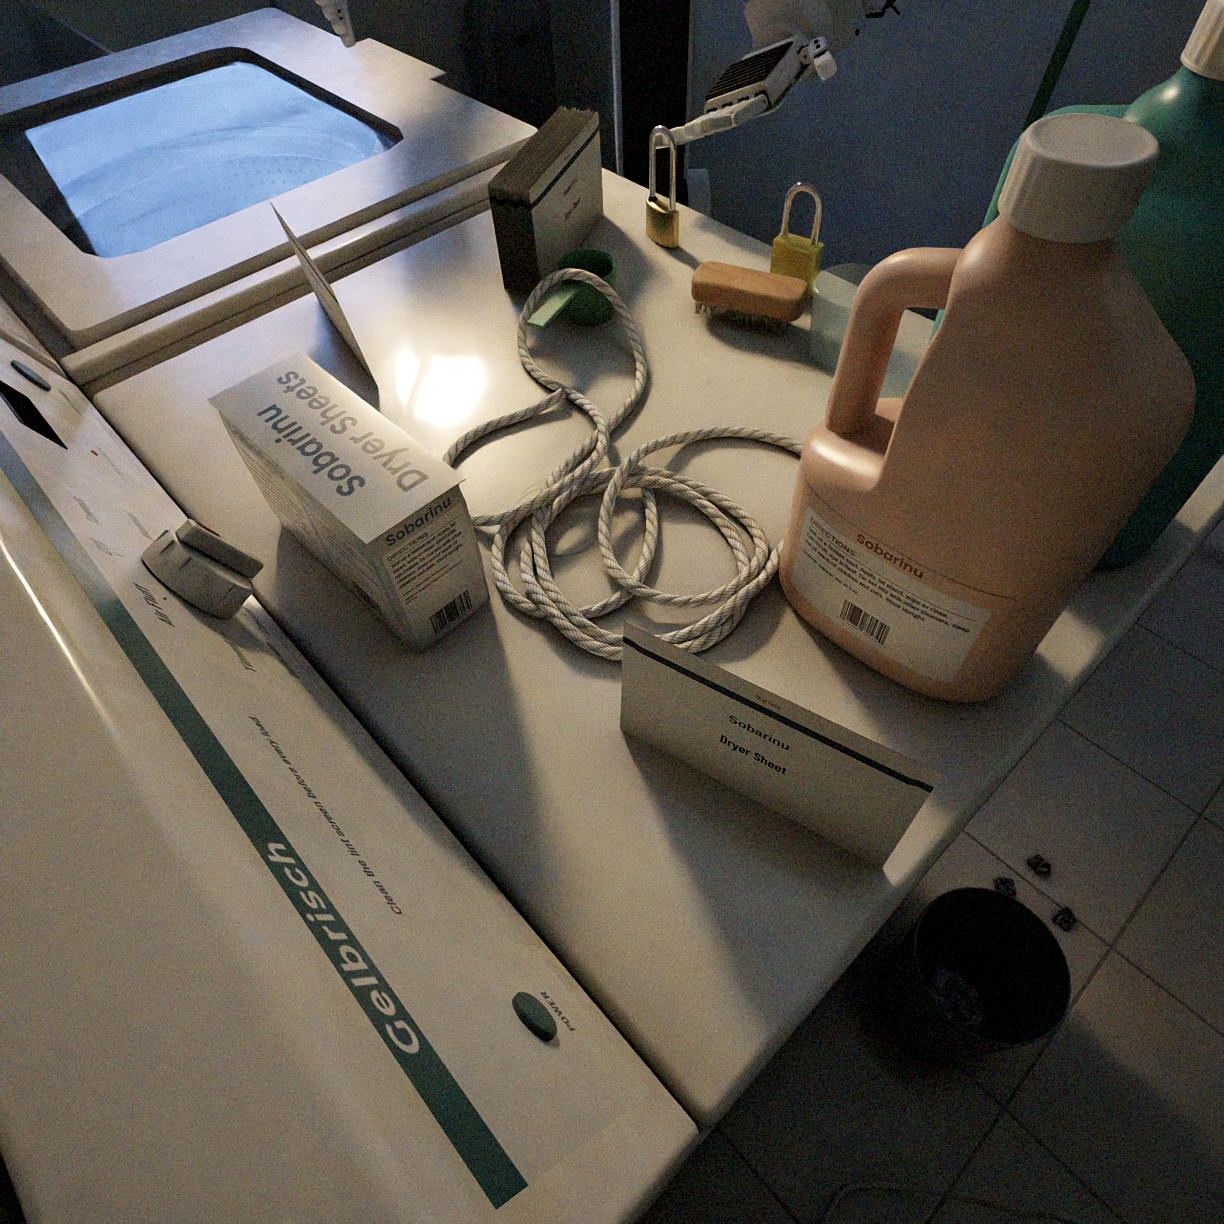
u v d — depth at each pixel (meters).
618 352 0.641
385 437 0.431
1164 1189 1.029
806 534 0.425
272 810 0.268
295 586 0.507
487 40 1.944
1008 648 0.387
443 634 0.475
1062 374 0.285
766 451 0.564
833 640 0.457
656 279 0.702
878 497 0.364
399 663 0.469
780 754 0.366
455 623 0.477
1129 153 0.255
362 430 0.435
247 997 0.198
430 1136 0.194
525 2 1.935
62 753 0.241
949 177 1.609
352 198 0.790
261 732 0.318
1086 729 1.422
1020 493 0.313
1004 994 1.109
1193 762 1.376
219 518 0.547
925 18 1.475
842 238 1.875
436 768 0.427
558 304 0.615
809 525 0.418
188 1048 0.191
